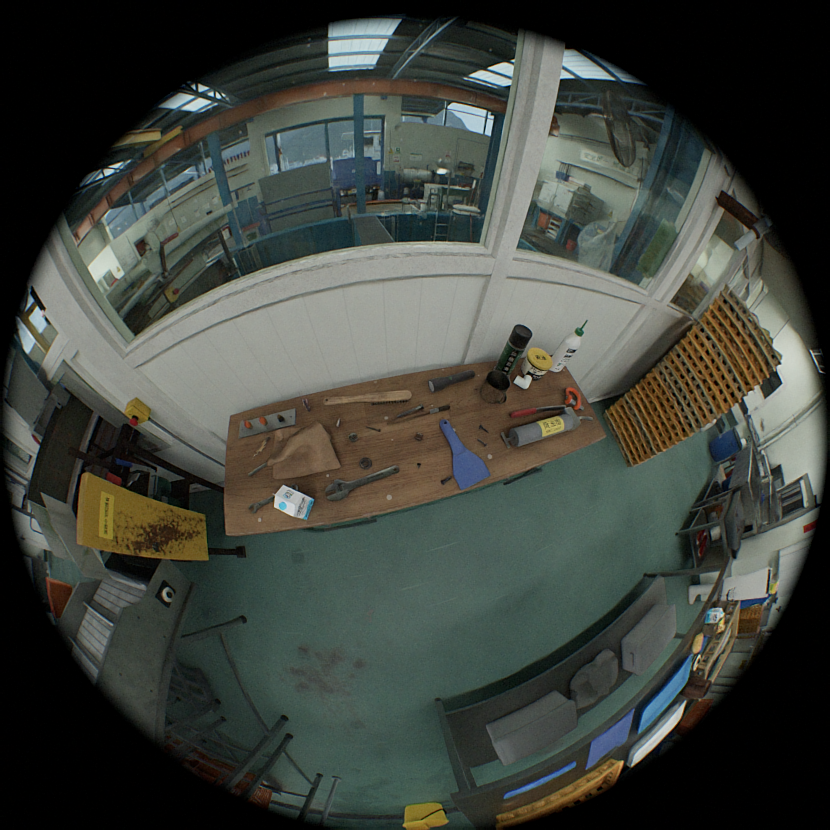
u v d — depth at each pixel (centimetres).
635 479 144.6
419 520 129.7
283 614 95.0
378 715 64.6
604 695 44.7
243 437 62.8
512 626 98.6
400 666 86.0
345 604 103.5
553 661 82.0
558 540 124.2
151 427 55.9
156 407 49.3
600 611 96.2
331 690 72.1
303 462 58.0
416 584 112.1
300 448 57.1
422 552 121.0
